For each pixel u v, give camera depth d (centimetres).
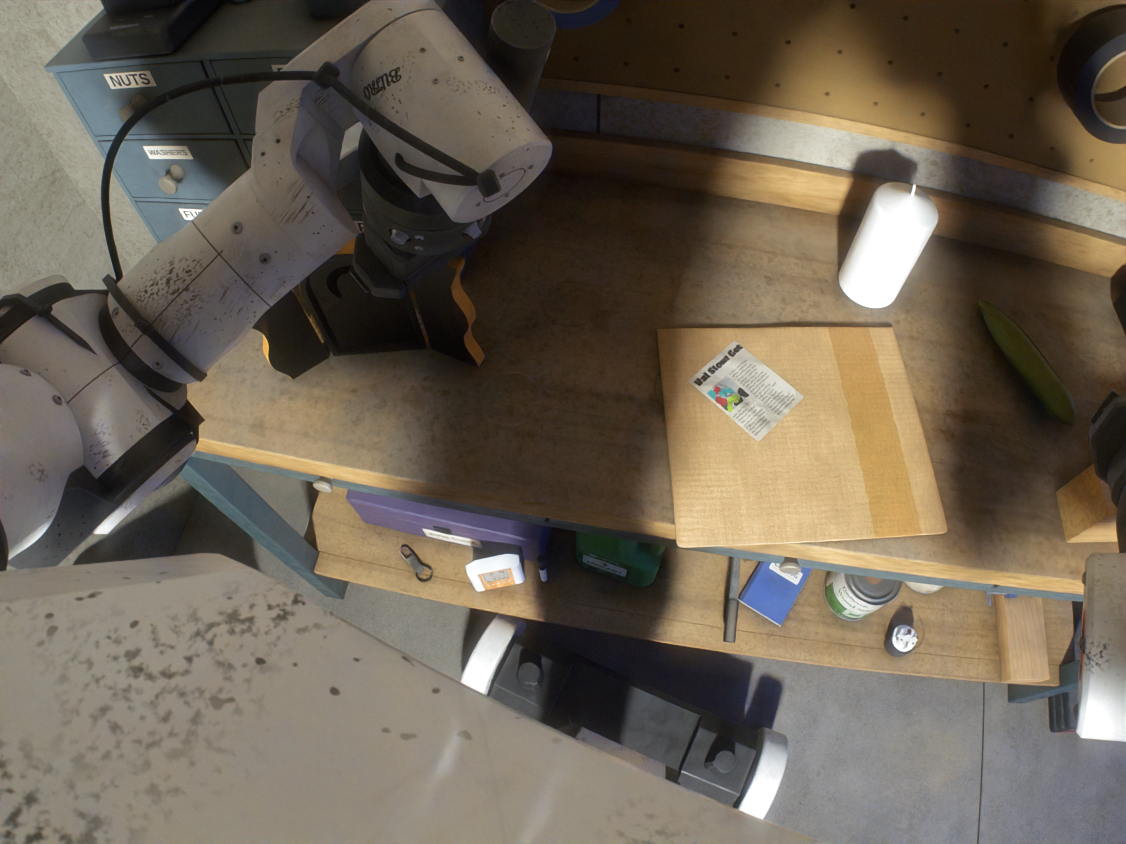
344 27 31.1
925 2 52.7
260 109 31.5
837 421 64.7
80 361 30.3
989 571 57.5
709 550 72.7
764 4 57.3
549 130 77.7
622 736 110.8
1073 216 70.8
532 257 75.7
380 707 6.7
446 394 67.2
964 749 123.4
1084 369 68.2
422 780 6.0
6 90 80.5
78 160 94.1
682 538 59.4
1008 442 63.8
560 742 7.1
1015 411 65.6
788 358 68.3
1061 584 57.5
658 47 63.9
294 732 6.0
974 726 125.6
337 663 7.1
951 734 125.2
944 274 74.6
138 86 54.3
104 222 32.8
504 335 70.6
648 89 68.4
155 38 48.5
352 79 33.0
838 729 127.3
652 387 67.3
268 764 5.6
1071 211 70.3
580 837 5.9
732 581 116.1
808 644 117.0
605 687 114.9
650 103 72.7
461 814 5.8
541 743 7.0
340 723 6.3
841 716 128.5
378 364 69.1
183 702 5.8
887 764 123.2
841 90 63.5
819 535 59.2
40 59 75.9
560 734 7.3
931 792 119.7
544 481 62.6
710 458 63.0
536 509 63.0
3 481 21.4
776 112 67.5
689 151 75.7
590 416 65.8
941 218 75.2
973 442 63.9
